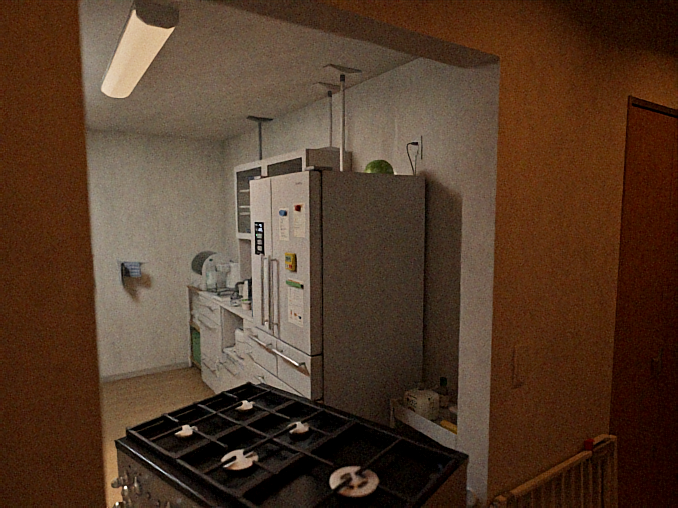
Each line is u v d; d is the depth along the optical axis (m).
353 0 0.941
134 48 1.908
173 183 4.501
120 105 3.198
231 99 3.041
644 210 1.776
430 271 2.260
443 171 2.149
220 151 4.738
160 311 4.528
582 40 1.422
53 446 0.702
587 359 1.596
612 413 1.718
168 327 4.584
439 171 2.171
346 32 1.046
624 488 1.873
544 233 1.390
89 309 0.715
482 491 1.344
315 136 3.138
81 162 0.693
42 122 0.661
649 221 1.807
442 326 2.211
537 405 1.443
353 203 1.977
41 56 0.655
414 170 2.317
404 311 2.196
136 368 4.444
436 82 2.155
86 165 0.697
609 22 1.502
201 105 3.205
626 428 1.839
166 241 4.507
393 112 2.430
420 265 2.231
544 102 1.337
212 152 4.692
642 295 1.825
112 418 3.525
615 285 1.668
